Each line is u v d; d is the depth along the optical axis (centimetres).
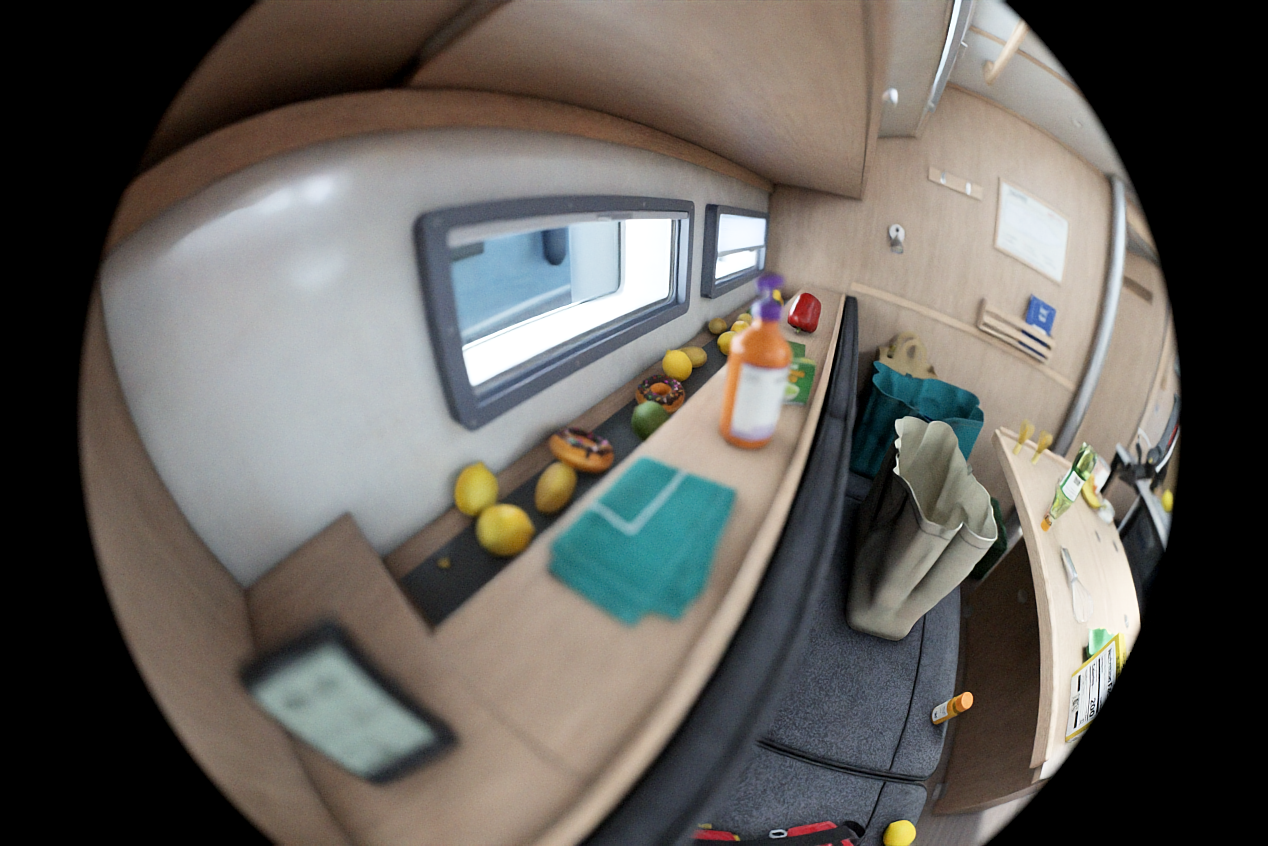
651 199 56.3
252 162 10.4
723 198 88.8
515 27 13.7
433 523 42.7
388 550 37.7
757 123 40.4
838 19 8.8
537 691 19.1
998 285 77.4
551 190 42.4
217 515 15.9
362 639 19.5
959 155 63.8
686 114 41.0
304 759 7.8
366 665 11.1
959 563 36.7
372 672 11.2
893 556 46.9
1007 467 55.2
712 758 14.2
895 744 30.5
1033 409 80.7
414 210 28.3
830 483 35.1
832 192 107.5
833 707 41.3
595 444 52.3
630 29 15.8
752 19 12.2
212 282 12.2
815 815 23.5
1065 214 35.7
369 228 25.0
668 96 33.0
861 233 109.8
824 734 37.5
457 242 31.9
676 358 72.2
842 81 17.9
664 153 57.0
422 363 36.3
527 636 22.9
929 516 63.8
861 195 91.7
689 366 73.4
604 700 18.9
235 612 13.7
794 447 42.4
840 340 74.5
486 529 36.3
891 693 39.7
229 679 6.8
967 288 88.7
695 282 90.0
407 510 39.4
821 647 52.8
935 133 65.8
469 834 8.5
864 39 9.8
